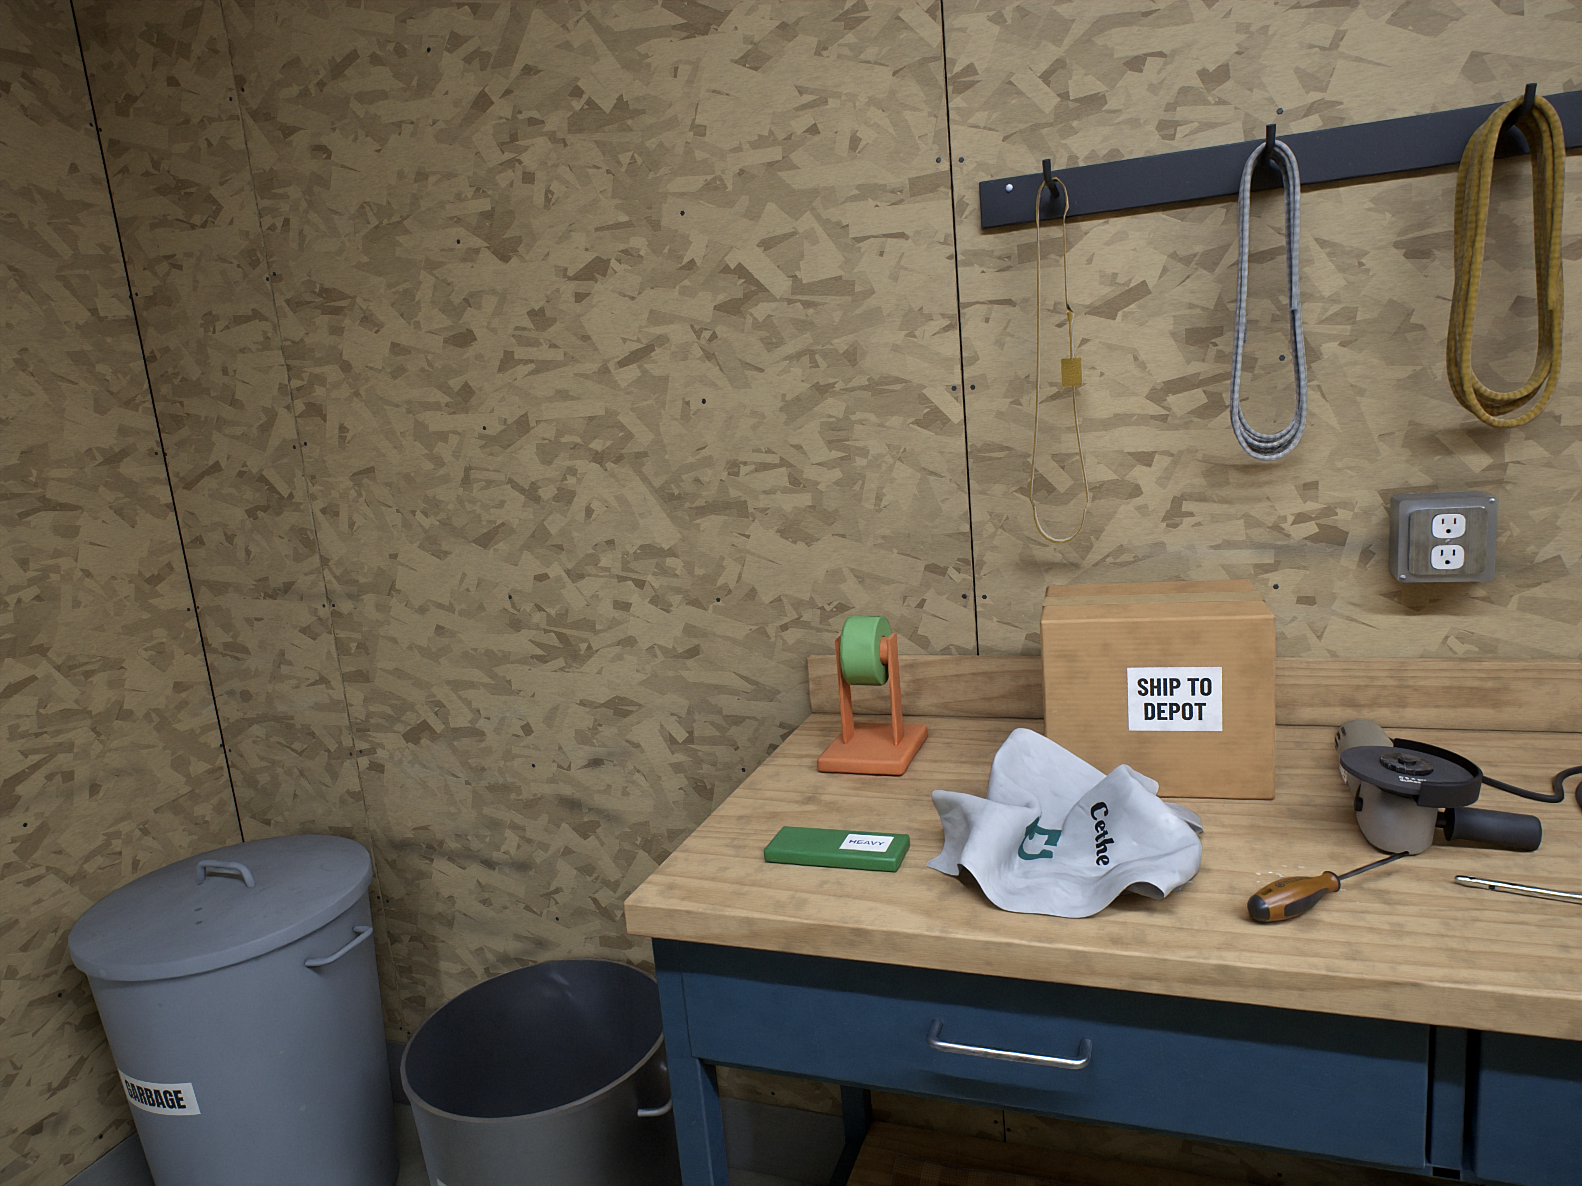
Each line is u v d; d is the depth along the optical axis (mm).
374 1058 1884
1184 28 1292
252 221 1832
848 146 1460
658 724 1770
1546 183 1137
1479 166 1144
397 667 1938
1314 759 1276
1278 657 1398
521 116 1617
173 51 1812
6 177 1755
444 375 1766
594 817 1858
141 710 1969
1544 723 1293
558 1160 1512
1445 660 1321
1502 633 1316
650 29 1519
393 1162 1955
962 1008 998
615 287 1625
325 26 1700
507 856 1945
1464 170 1194
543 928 1953
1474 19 1193
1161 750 1192
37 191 1803
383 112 1697
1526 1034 805
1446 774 1009
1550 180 1134
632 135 1563
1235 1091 923
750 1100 1880
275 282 1844
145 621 1980
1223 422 1373
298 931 1690
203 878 1840
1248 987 871
